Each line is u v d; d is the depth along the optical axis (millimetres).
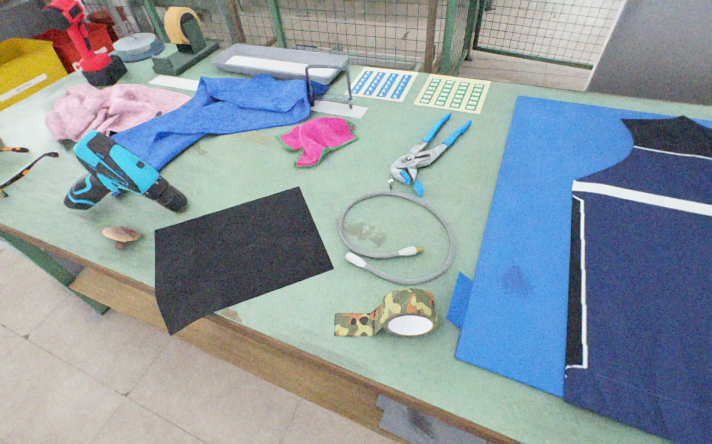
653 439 387
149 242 638
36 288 1533
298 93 907
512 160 701
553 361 444
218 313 531
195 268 589
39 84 2233
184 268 591
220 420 1127
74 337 1361
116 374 1252
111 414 1164
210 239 629
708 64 1000
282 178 727
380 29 3150
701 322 458
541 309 491
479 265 545
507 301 502
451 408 422
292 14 3592
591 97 836
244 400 1161
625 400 406
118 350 1312
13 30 2673
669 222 568
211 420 1129
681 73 1044
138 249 629
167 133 842
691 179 626
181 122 842
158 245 630
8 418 1181
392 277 540
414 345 476
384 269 560
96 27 2543
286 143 786
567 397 414
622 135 728
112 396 1202
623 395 409
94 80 1068
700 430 380
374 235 608
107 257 622
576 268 526
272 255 595
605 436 392
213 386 1198
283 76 1004
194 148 824
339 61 1036
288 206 670
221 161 782
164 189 642
